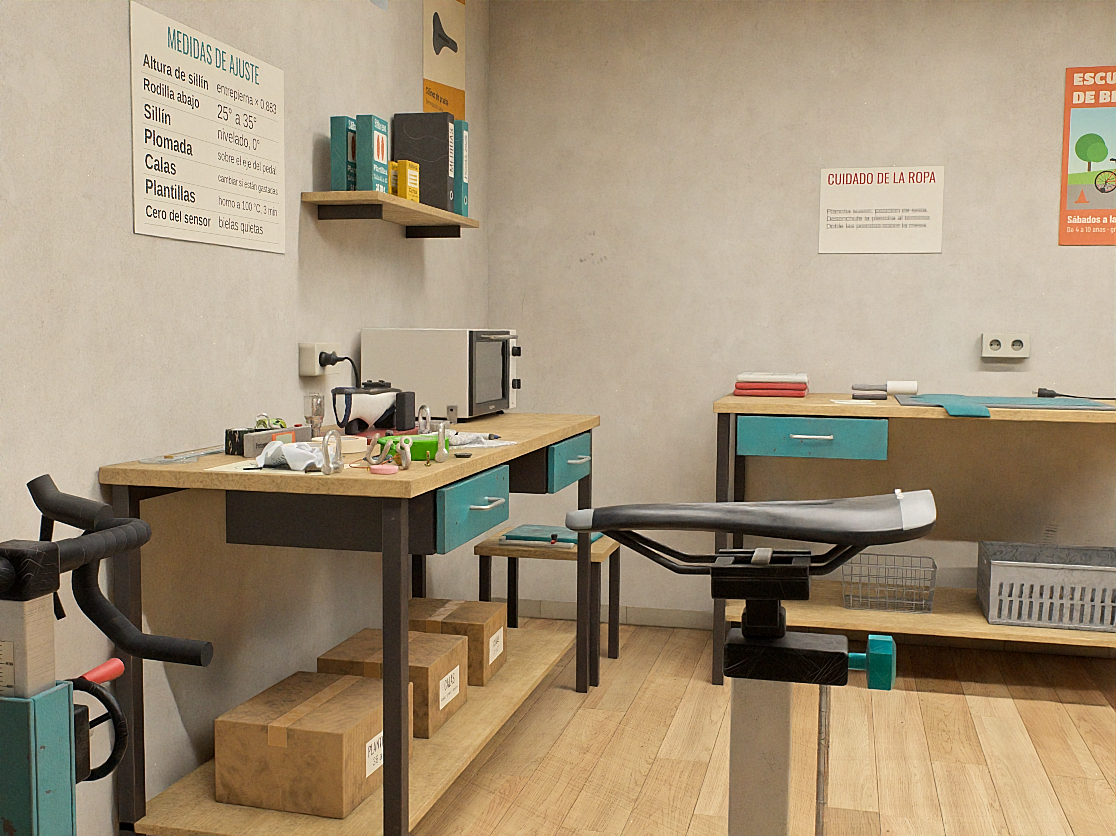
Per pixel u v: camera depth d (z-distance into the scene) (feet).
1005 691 11.922
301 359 9.606
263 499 7.387
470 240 13.893
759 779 2.809
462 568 13.948
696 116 13.836
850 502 2.759
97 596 4.087
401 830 6.785
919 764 9.891
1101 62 12.740
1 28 6.157
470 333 10.337
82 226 6.853
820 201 13.554
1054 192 12.955
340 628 10.572
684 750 10.168
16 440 6.357
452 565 13.584
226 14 8.356
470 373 10.366
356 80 10.575
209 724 8.403
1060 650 13.284
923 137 13.241
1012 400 11.966
